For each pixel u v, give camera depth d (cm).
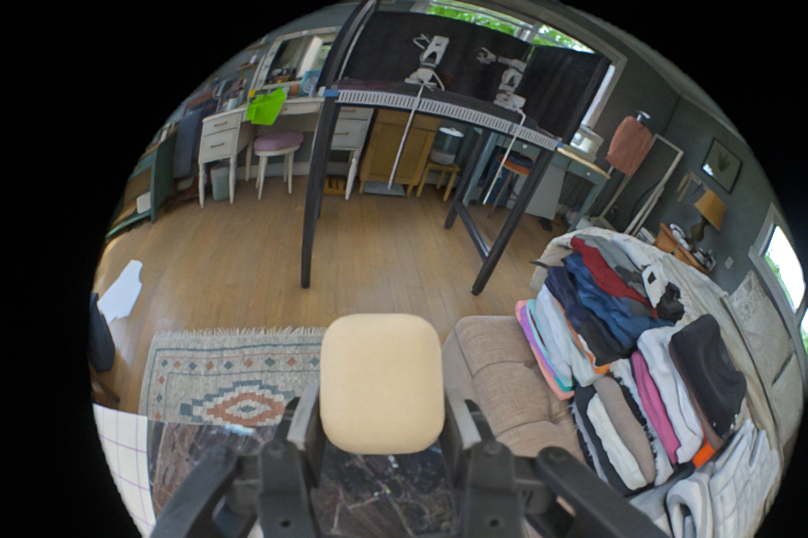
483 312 158.5
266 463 6.9
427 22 77.9
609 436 59.5
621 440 58.2
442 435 11.8
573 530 6.9
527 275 194.4
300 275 135.7
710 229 193.5
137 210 104.8
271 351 107.4
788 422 74.9
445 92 76.2
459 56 103.9
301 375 106.5
